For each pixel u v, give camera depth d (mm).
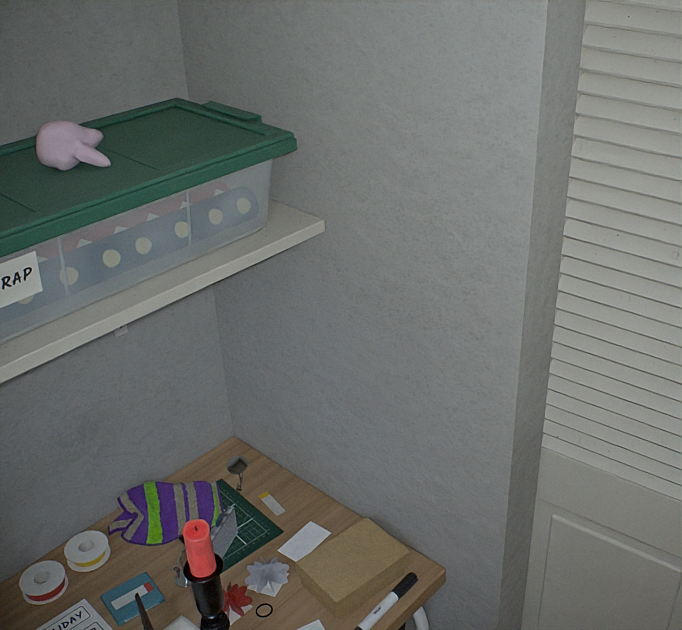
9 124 1019
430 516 1253
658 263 985
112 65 1109
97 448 1297
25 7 987
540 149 881
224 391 1494
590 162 979
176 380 1390
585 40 904
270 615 1187
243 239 1073
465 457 1146
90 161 934
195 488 1390
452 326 1060
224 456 1491
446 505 1216
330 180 1099
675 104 879
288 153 1131
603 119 930
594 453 1158
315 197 1131
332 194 1107
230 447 1514
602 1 894
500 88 873
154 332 1319
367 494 1339
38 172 931
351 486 1360
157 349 1335
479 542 1201
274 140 1027
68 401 1224
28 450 1192
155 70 1167
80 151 924
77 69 1070
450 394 1114
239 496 1397
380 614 1180
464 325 1046
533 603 1361
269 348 1353
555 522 1244
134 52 1130
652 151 913
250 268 1297
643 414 1077
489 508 1156
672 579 1166
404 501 1280
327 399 1304
